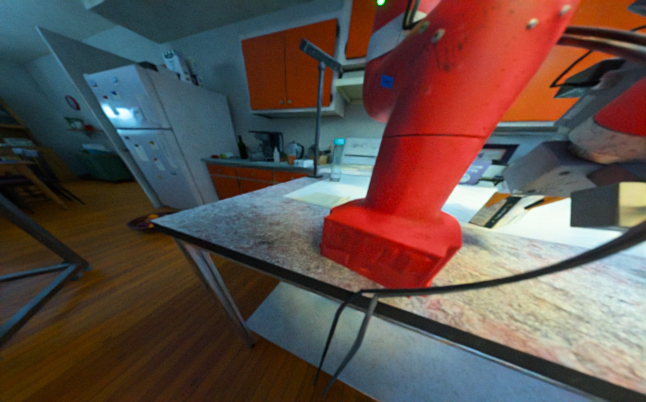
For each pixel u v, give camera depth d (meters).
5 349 0.658
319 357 0.531
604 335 0.119
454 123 0.103
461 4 0.081
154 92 1.176
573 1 0.073
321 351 0.547
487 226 0.279
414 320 0.135
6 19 1.697
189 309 0.848
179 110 1.338
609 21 0.591
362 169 1.169
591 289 0.162
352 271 0.172
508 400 0.455
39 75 2.716
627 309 0.141
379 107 0.173
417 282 0.127
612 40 0.079
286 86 1.180
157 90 1.186
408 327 0.159
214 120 1.617
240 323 0.557
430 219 0.152
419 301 0.140
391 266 0.137
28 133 2.857
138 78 1.097
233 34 1.377
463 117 0.100
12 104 2.725
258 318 0.644
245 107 1.693
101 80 1.235
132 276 1.039
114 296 0.901
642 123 0.112
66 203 2.162
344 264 0.175
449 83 0.094
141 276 1.042
